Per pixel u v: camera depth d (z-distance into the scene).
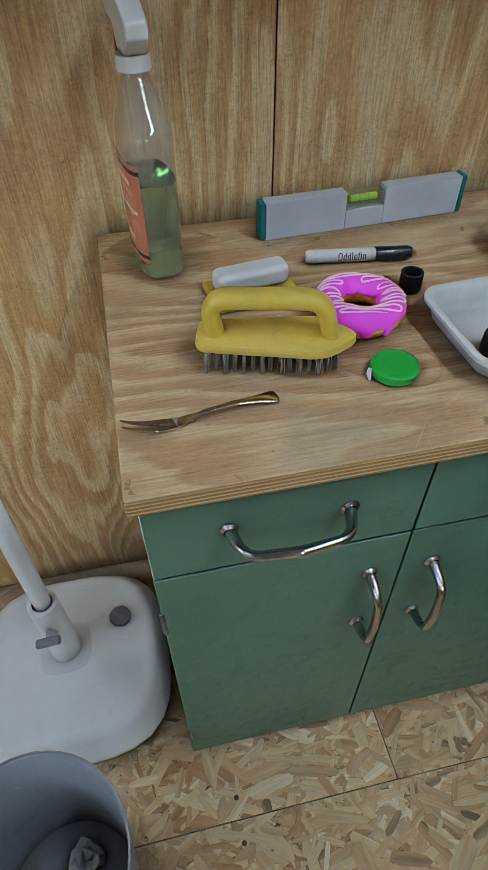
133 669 1.157
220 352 0.579
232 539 0.567
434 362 0.606
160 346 0.632
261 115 0.760
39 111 0.704
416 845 1.032
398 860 1.018
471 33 0.745
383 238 0.789
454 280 0.714
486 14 0.734
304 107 0.764
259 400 0.562
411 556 0.705
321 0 0.685
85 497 1.223
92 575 1.409
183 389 0.583
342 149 0.814
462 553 0.728
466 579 0.785
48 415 1.042
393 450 0.522
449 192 0.814
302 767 1.117
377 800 1.079
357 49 0.730
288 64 0.725
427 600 0.808
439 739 1.148
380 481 0.578
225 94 0.733
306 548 0.558
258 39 0.699
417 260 0.748
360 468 0.522
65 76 0.684
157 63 0.694
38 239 0.813
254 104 0.749
